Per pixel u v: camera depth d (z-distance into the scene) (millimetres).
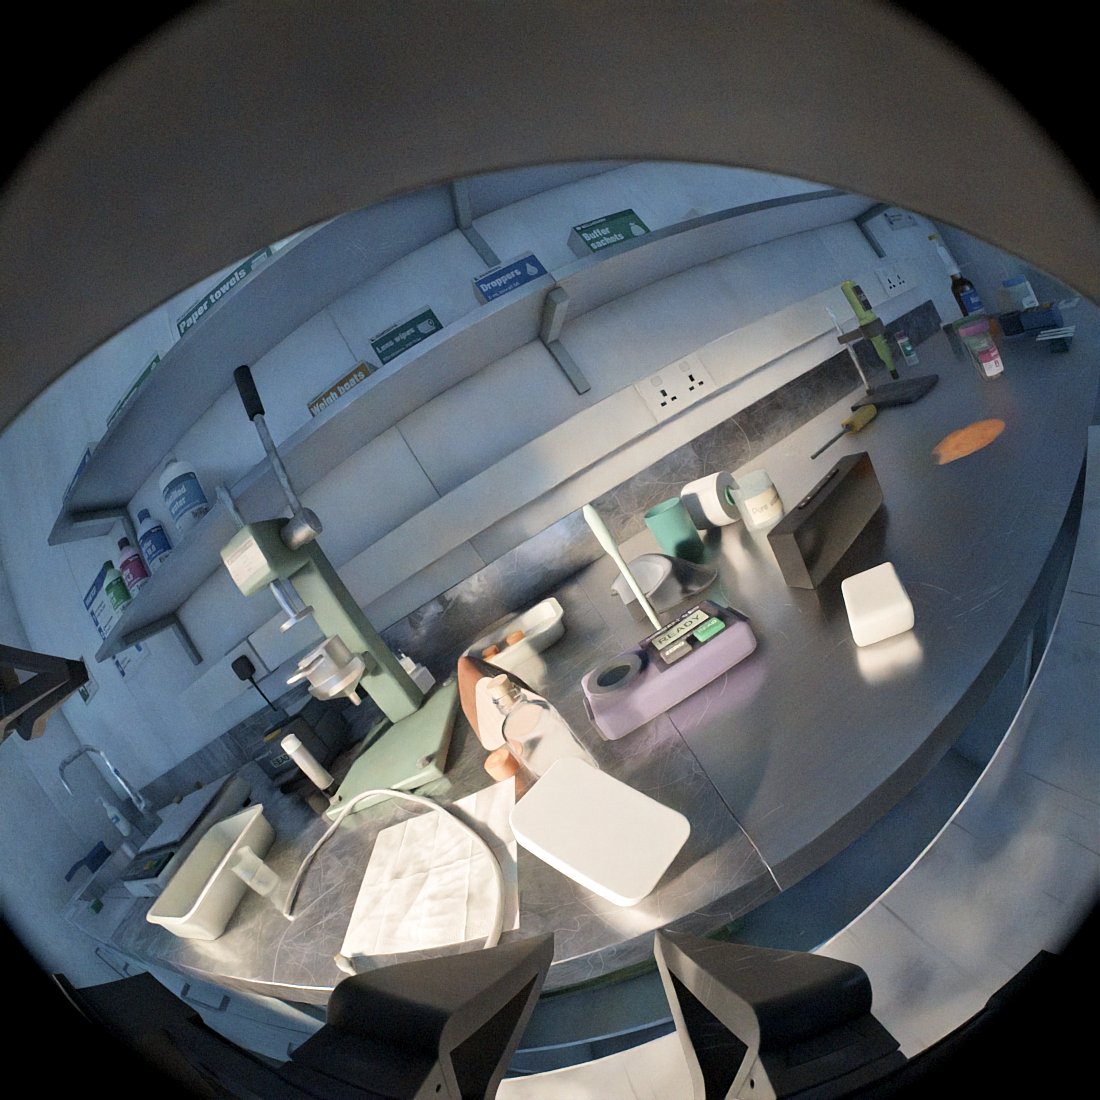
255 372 716
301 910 235
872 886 270
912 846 275
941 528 246
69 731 765
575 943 146
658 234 518
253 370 715
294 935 202
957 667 148
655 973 325
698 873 156
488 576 800
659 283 751
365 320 723
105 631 756
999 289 429
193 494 608
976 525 212
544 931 161
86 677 116
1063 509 133
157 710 806
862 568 288
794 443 723
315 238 492
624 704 292
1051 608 165
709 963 50
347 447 698
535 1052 321
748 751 214
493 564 797
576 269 522
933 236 516
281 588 434
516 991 55
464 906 200
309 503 769
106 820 707
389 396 601
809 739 191
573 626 568
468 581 798
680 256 638
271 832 385
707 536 578
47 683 82
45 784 505
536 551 799
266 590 787
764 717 230
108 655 573
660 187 710
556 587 792
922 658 175
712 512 548
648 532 774
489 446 780
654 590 443
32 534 678
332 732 610
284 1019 192
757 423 792
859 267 761
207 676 758
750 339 735
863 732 168
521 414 776
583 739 324
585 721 347
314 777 438
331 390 589
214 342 547
